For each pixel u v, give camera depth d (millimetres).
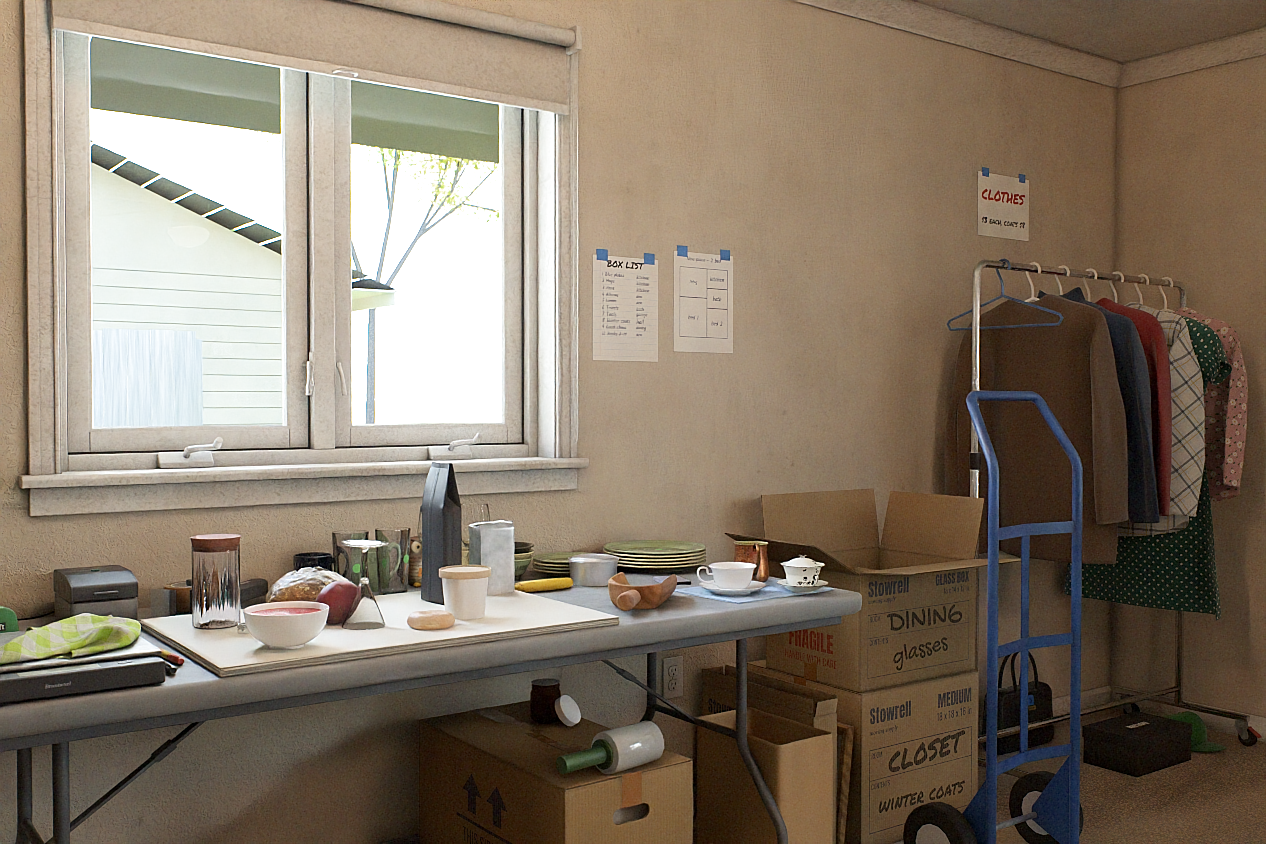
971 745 3345
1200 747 3995
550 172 3098
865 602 3104
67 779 1907
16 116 2354
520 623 2241
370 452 2894
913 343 3905
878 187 3794
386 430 2948
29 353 2361
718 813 2861
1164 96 4399
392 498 2839
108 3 2416
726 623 2454
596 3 3151
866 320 3774
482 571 2282
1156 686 4455
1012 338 3734
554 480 3089
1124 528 3937
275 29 2616
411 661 2040
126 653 1831
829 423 3687
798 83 3582
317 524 2731
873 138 3776
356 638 2098
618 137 3201
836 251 3690
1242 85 4166
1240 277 4180
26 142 2351
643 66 3245
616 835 2354
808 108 3608
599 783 2327
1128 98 4515
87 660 1796
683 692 3370
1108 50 4313
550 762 2444
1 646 1765
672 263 3316
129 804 2504
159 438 2633
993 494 2789
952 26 3934
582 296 3143
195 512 2571
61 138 2479
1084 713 3918
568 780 2327
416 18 2812
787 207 3566
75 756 2440
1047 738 4079
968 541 3397
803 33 3590
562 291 3098
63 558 2420
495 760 2489
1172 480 3781
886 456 3841
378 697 2828
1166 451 3667
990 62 4107
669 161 3303
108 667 1773
